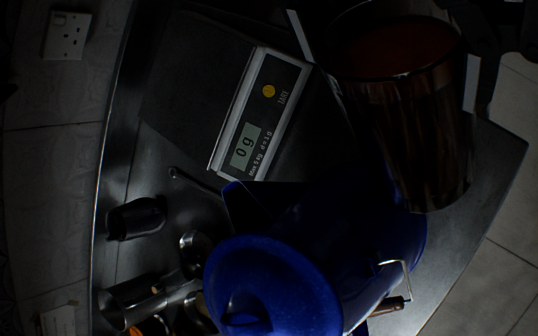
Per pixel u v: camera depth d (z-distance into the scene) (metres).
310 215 0.358
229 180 0.610
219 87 0.564
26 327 0.720
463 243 0.462
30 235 0.663
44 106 0.586
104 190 0.769
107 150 0.730
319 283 0.288
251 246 0.316
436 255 0.485
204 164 0.598
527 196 1.096
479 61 0.112
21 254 0.654
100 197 0.767
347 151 0.542
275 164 0.609
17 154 0.571
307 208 0.374
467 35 0.105
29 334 0.735
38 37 0.510
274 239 0.307
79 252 0.819
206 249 0.684
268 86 0.547
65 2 0.522
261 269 0.301
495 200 0.432
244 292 0.300
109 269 0.890
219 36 0.553
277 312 0.287
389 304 0.458
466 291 1.253
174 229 0.758
